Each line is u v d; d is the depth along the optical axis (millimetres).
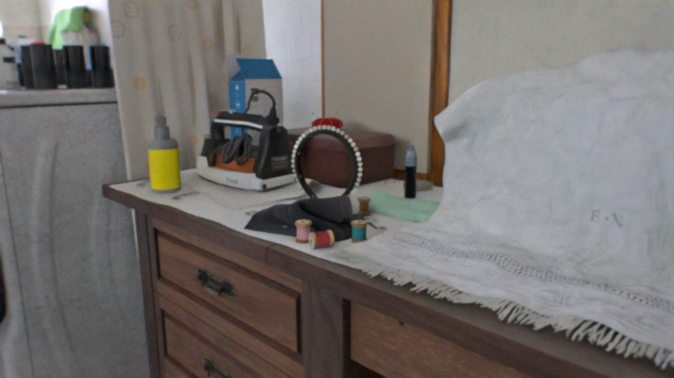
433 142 1287
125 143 1340
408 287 636
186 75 1443
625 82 696
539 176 736
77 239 1370
